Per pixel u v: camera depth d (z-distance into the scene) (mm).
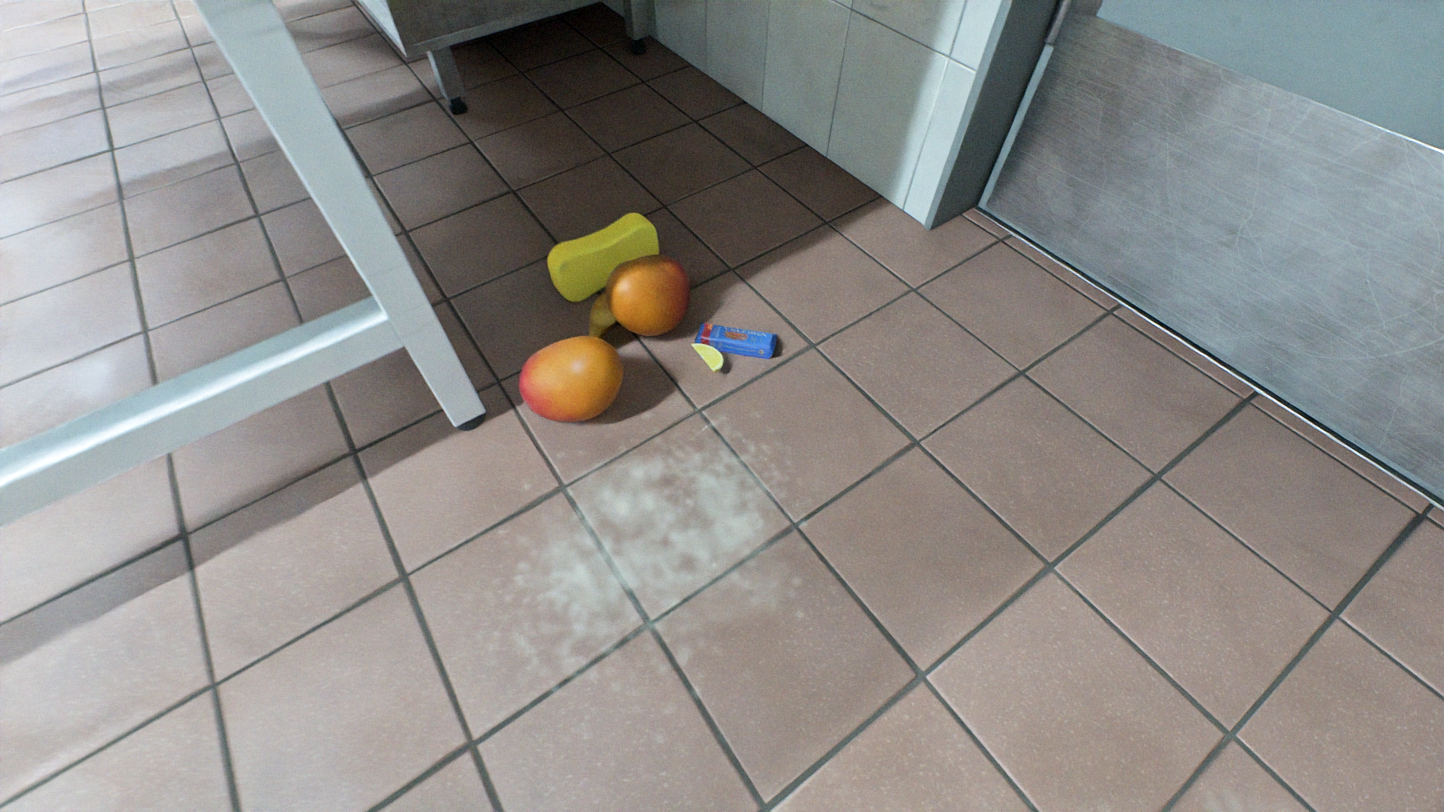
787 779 570
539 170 1155
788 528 719
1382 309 673
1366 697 600
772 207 1073
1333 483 735
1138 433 784
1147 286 873
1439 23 551
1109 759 573
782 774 572
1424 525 702
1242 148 709
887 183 1058
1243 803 550
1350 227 664
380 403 839
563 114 1271
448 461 781
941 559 690
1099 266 918
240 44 415
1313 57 627
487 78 1369
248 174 1169
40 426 828
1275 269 737
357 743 594
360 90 1349
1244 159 713
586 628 654
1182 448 769
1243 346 806
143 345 911
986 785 563
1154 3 715
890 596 667
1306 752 574
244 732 602
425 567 699
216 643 653
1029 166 936
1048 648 632
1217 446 769
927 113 924
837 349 877
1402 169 611
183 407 562
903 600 664
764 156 1168
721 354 876
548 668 631
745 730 595
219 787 575
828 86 1067
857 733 592
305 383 618
